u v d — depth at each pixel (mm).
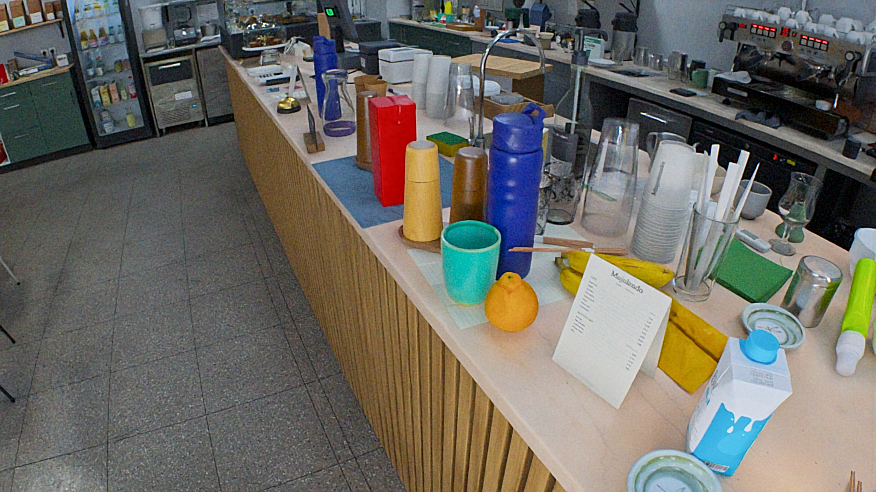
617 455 442
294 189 1671
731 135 1831
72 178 3752
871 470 374
